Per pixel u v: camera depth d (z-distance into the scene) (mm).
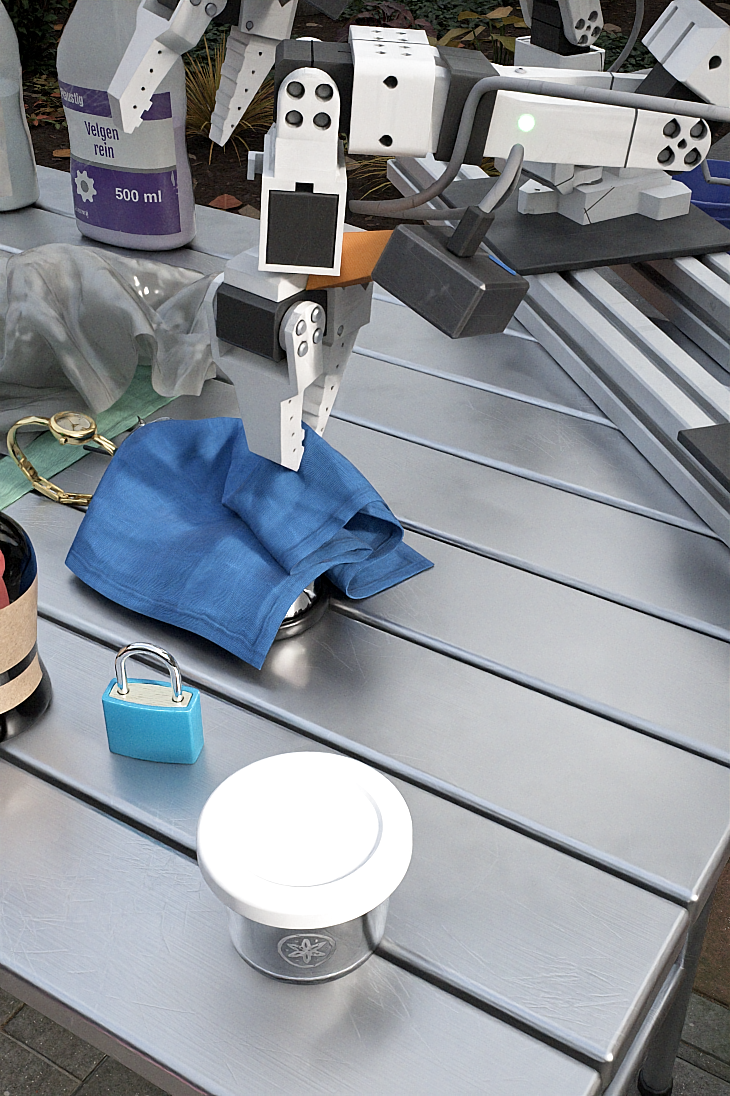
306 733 530
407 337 822
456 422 733
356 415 739
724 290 786
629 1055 1003
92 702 539
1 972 435
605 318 768
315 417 561
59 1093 1179
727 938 1326
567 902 455
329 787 434
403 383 771
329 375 550
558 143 466
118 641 573
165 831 483
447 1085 397
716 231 848
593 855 475
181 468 626
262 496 565
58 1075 1194
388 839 413
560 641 574
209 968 432
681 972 1067
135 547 591
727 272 811
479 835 480
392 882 403
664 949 440
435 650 575
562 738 523
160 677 552
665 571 617
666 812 490
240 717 532
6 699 511
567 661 562
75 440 632
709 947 1316
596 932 445
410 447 710
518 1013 420
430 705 539
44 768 509
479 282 454
